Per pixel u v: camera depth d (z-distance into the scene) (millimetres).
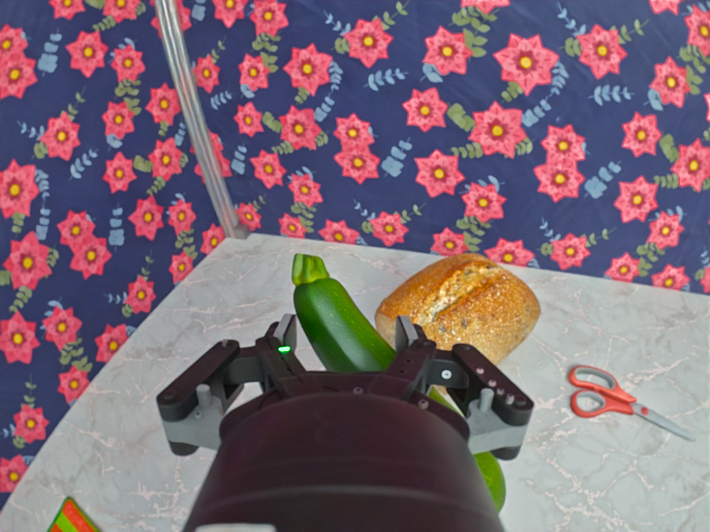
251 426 69
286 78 490
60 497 284
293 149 574
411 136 483
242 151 617
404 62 415
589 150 384
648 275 445
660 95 286
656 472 236
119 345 513
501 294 380
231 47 480
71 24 303
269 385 135
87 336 449
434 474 53
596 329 417
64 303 405
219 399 119
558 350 406
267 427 65
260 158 612
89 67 364
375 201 582
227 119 580
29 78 276
